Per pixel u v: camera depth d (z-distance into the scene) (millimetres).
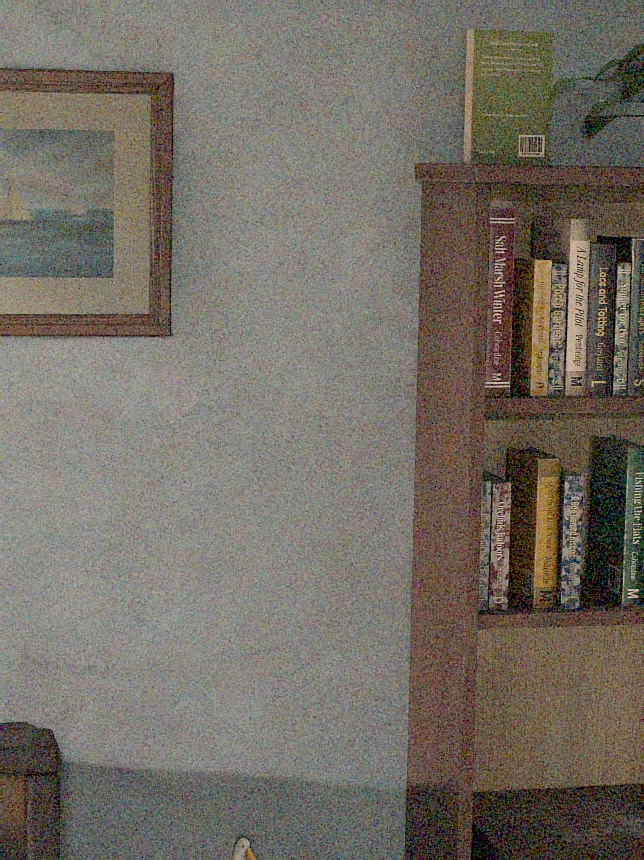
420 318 2987
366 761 3084
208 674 3013
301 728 3055
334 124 2951
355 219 2976
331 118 2949
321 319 2983
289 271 2964
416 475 3015
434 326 2918
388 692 3078
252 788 3050
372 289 2994
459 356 2804
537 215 3012
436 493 2917
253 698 3033
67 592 2951
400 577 3059
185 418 2957
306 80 2934
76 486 2935
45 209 2860
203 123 2910
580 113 3030
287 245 2958
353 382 3006
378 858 3108
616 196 3035
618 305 2824
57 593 2948
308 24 2925
